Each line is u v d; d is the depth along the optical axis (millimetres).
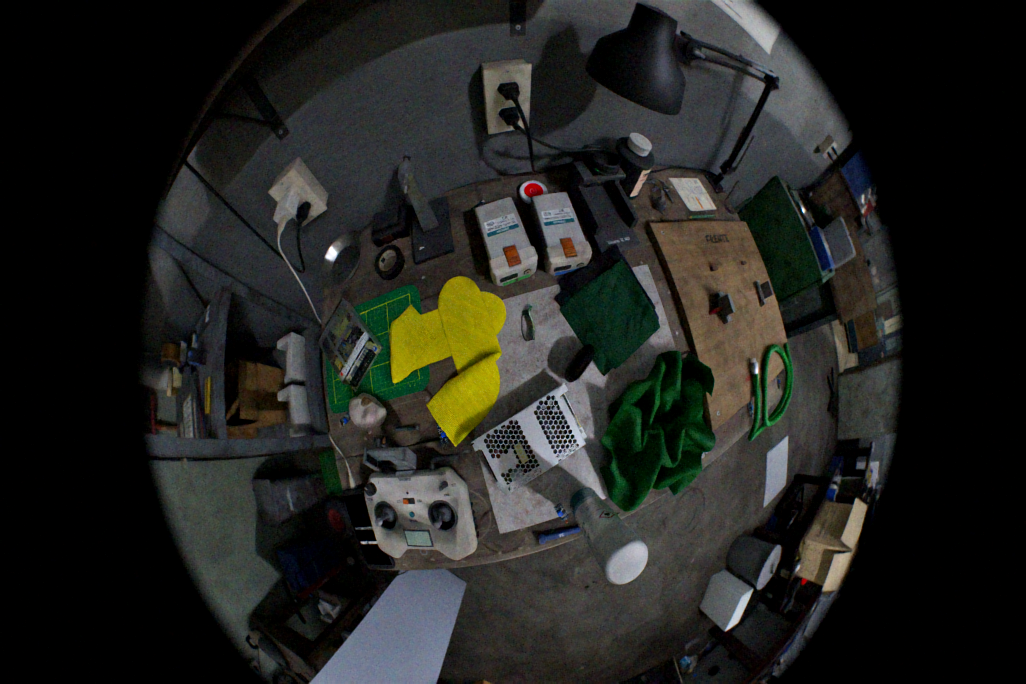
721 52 98
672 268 405
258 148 136
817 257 369
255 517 581
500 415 372
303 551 708
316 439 564
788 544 565
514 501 349
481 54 207
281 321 566
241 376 401
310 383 631
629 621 911
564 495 351
